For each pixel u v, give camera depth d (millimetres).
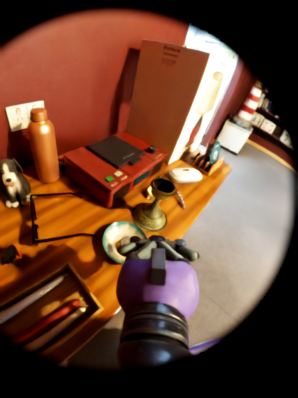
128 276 168
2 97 391
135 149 543
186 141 661
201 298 983
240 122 2399
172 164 684
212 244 1300
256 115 2751
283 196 1982
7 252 318
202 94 506
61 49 417
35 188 487
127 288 160
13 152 507
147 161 518
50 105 503
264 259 1229
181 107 535
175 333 106
